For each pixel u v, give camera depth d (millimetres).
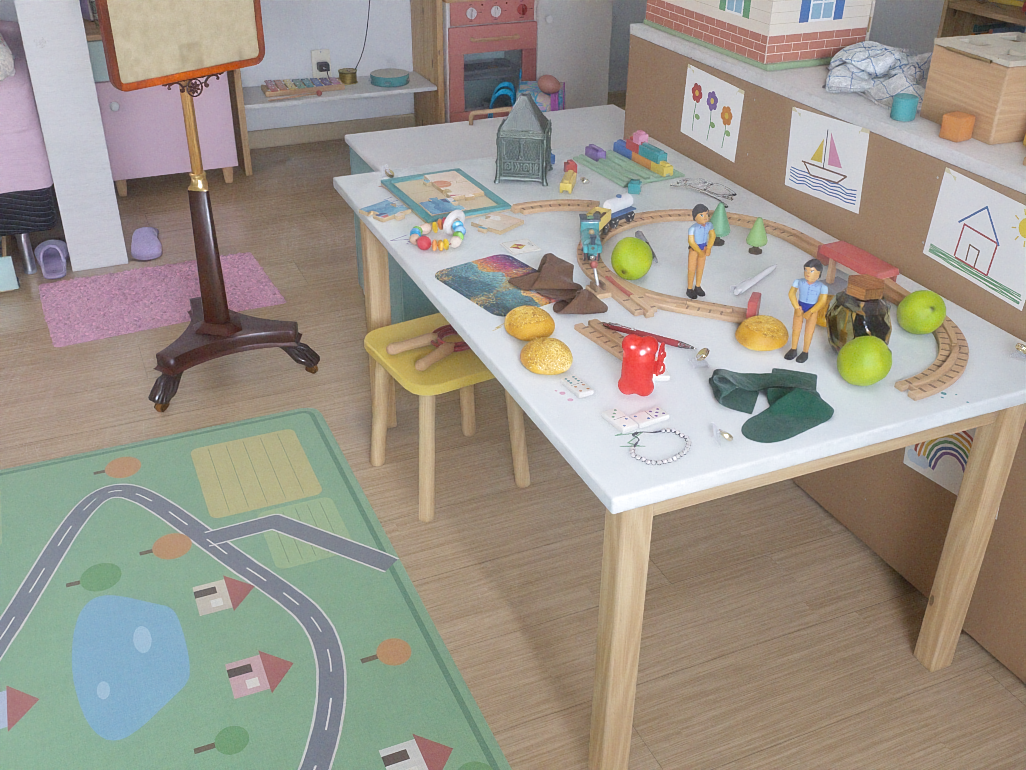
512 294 1661
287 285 3059
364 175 2155
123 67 2097
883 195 1776
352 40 4130
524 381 1430
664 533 2073
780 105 1980
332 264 3193
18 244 3064
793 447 1295
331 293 3015
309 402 2493
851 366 1396
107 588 1914
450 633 1827
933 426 1375
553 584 1940
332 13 4051
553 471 2255
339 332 2805
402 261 1797
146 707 1671
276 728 1637
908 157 1707
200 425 2401
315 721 1650
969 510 1600
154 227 3439
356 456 2298
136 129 3560
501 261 1774
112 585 1921
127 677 1726
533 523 2098
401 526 2085
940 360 1473
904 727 1655
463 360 2033
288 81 3961
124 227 3436
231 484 2196
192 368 2630
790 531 2082
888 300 1659
